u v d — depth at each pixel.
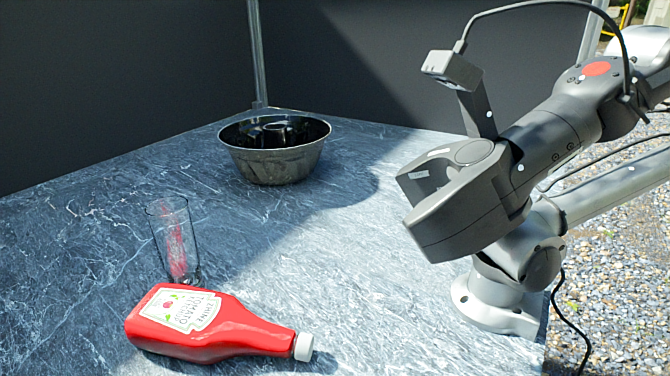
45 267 0.568
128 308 0.488
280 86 1.347
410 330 0.446
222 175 0.860
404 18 1.025
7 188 0.788
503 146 0.350
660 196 2.398
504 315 0.436
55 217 0.704
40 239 0.637
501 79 0.960
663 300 1.576
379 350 0.422
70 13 0.814
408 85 1.097
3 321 0.469
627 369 1.290
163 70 1.042
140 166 0.920
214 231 0.650
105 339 0.442
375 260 0.569
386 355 0.416
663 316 1.498
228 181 0.831
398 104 1.138
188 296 0.438
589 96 0.355
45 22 0.778
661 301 1.578
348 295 0.502
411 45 1.045
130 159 0.963
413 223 0.357
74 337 0.445
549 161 0.359
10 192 0.795
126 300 0.501
